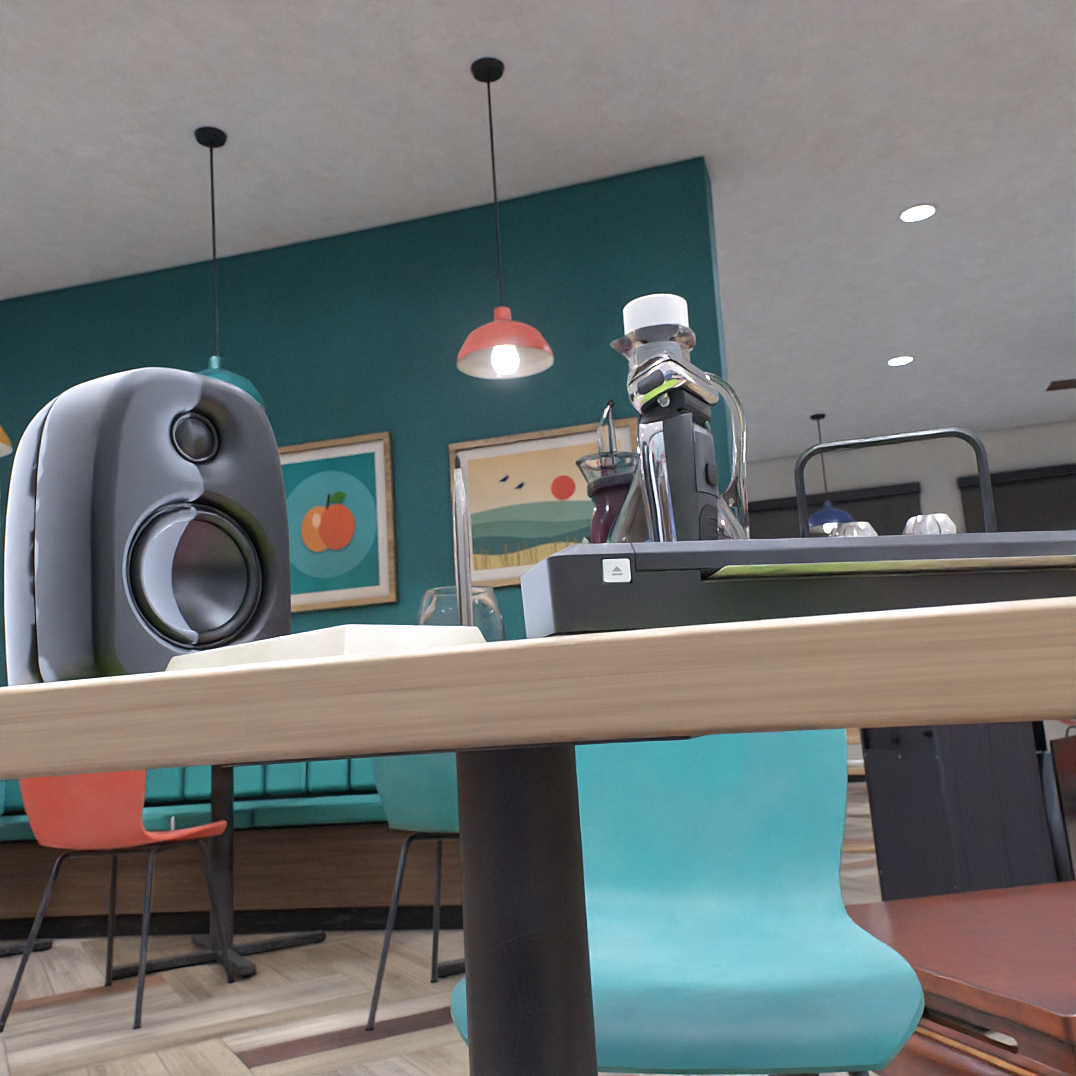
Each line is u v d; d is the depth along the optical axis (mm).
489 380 4731
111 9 3489
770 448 9856
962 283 6217
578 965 624
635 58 3884
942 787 2505
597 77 3980
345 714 299
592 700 280
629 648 279
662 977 1144
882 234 5484
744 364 7376
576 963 623
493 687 288
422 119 4174
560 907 623
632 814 1400
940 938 1479
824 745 1364
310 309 5064
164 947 3992
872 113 4362
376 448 4839
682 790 1398
